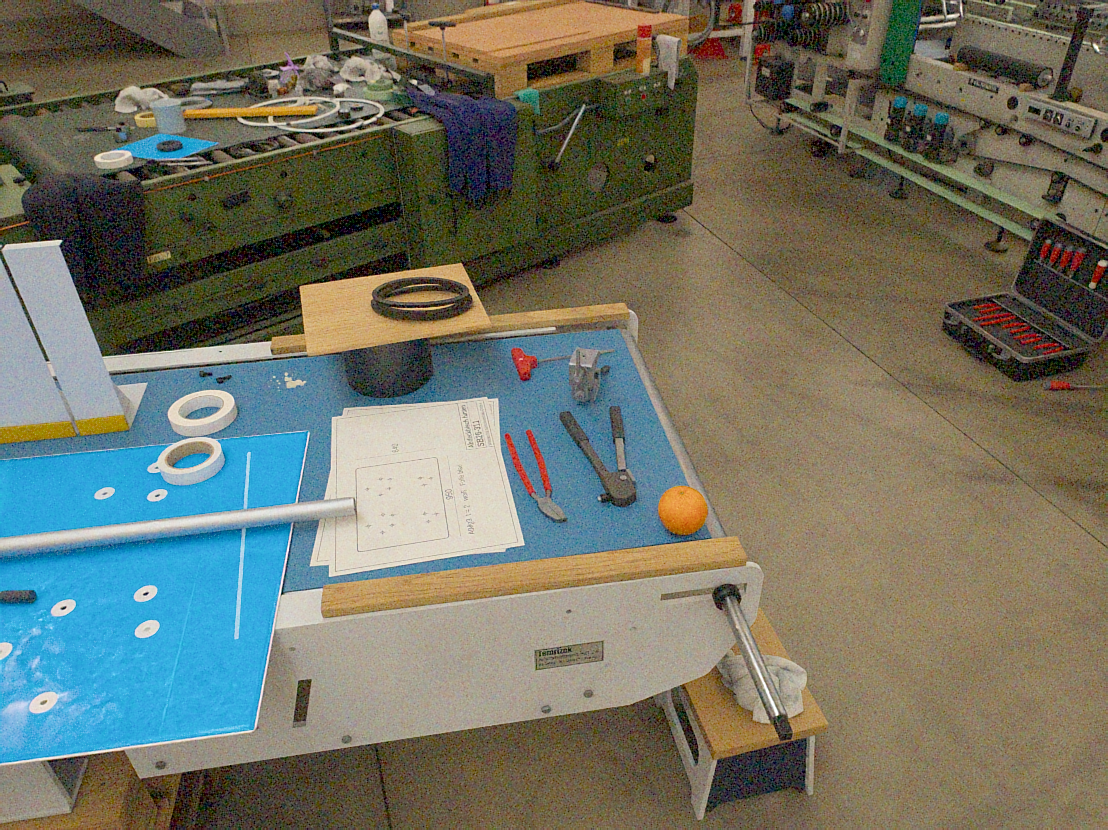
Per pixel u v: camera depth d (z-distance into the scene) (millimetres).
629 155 4084
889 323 3530
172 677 1081
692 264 4031
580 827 1770
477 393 1633
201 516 1284
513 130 3347
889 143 4505
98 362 1465
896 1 4250
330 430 1539
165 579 1227
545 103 3606
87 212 2548
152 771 1283
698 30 7749
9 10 8071
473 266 3678
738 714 1706
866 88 5092
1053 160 3664
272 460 1462
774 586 2322
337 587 1187
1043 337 3224
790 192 4800
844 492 2644
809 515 2558
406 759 1906
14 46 8239
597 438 1508
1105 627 2188
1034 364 3091
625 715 1992
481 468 1440
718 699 1736
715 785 1742
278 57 7860
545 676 1305
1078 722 1960
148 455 1480
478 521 1329
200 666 1095
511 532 1308
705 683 1769
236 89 3634
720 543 1249
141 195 2662
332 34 4176
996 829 1755
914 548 2436
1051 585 2311
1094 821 1766
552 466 1444
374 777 1870
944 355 3313
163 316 2909
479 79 3392
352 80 3792
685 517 1256
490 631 1225
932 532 2490
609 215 4110
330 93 3628
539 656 1274
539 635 1247
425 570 1245
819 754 1901
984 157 3988
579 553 1270
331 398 1626
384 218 4063
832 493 2641
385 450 1485
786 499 2620
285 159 2946
